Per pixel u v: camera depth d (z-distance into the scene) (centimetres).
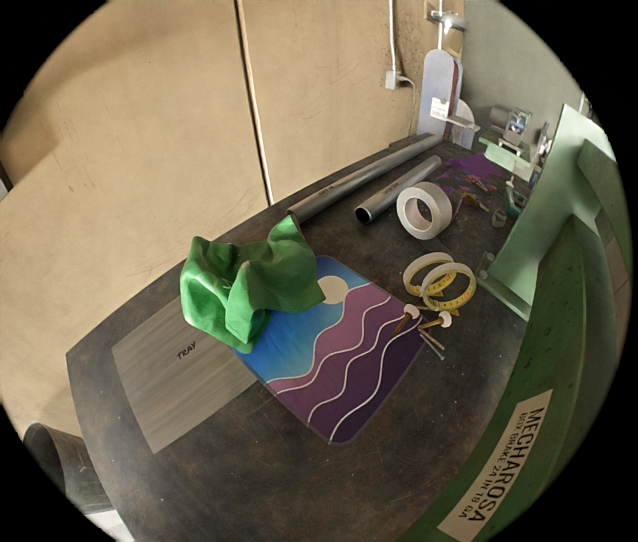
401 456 20.2
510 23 58.5
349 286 36.1
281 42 50.3
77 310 51.4
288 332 31.9
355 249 41.5
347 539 13.6
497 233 42.2
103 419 22.5
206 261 34.1
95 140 35.5
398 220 45.9
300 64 59.8
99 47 21.1
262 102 61.7
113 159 41.9
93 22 15.0
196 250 33.1
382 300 34.0
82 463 38.6
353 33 60.8
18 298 32.1
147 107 40.5
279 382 27.5
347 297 34.9
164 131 47.8
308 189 55.0
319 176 100.3
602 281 9.7
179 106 46.3
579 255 12.4
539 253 24.2
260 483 19.3
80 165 35.7
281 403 26.1
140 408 24.6
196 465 20.3
